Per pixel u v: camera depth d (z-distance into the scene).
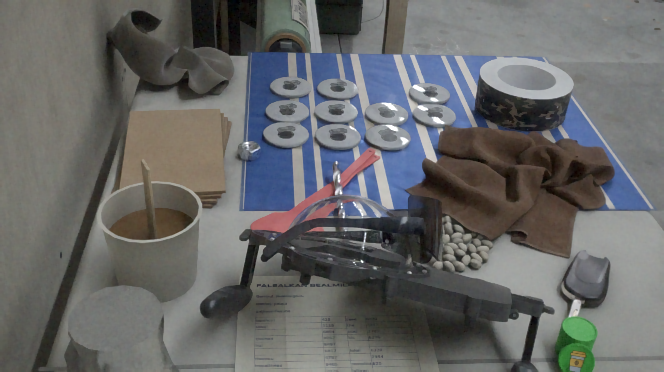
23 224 0.657
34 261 0.688
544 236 0.763
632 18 3.361
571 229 0.774
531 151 0.834
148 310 0.529
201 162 0.817
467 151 0.863
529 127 0.939
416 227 0.593
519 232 0.762
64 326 0.630
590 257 0.722
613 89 2.742
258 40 1.985
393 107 0.967
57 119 0.762
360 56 1.109
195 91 0.960
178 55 1.013
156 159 0.817
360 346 0.625
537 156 0.828
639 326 0.662
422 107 0.971
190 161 0.817
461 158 0.880
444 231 0.751
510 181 0.826
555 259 0.735
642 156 2.350
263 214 0.773
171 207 0.689
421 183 0.832
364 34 3.057
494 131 0.877
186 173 0.797
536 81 1.002
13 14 0.630
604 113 2.580
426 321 0.653
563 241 0.757
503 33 3.139
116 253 0.628
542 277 0.711
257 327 0.637
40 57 0.705
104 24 0.978
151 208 0.631
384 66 1.084
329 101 0.973
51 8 0.740
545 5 3.445
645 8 3.478
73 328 0.511
